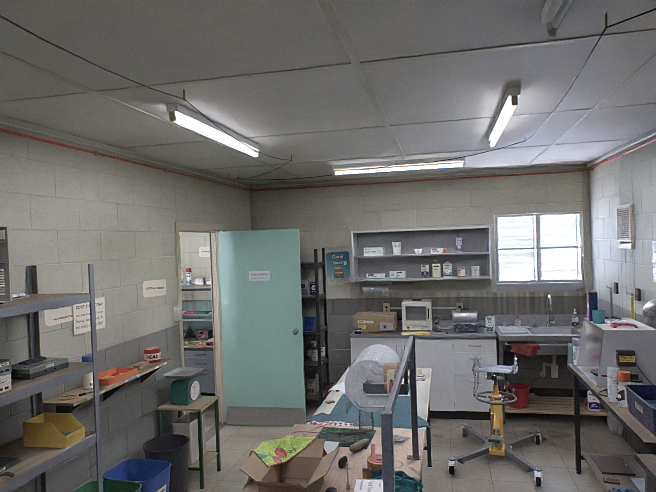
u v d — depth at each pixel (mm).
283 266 5249
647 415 2640
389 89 2512
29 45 1826
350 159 4595
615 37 1935
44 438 2644
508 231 5775
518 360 5691
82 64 2029
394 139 3743
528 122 3368
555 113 3120
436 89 2542
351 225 6054
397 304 5960
